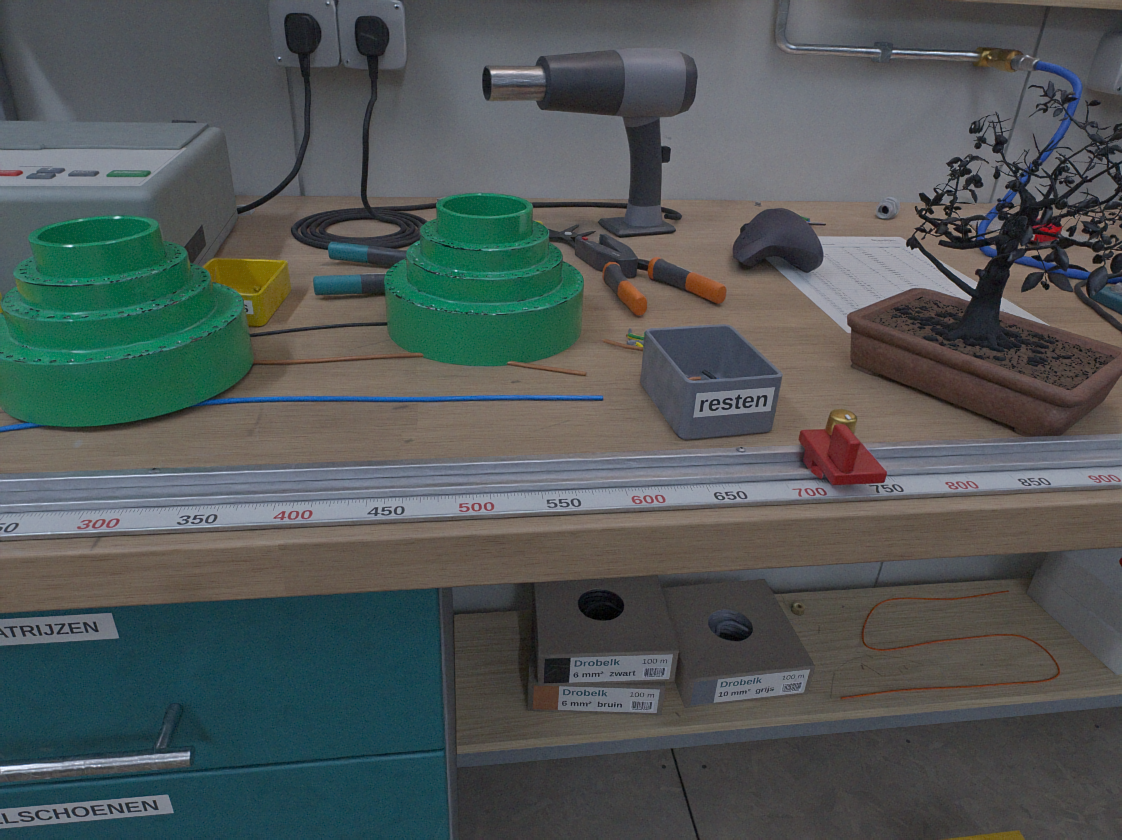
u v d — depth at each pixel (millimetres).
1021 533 496
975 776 1357
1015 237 559
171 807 547
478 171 1069
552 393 586
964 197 1185
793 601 1418
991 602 1439
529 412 559
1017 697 1249
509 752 1145
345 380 589
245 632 482
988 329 601
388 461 473
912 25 1054
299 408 549
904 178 1157
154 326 517
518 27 990
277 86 985
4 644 461
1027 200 560
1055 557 1390
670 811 1275
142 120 982
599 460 487
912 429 562
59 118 968
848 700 1226
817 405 588
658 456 492
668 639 1153
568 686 1155
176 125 824
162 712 504
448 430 532
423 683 523
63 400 497
